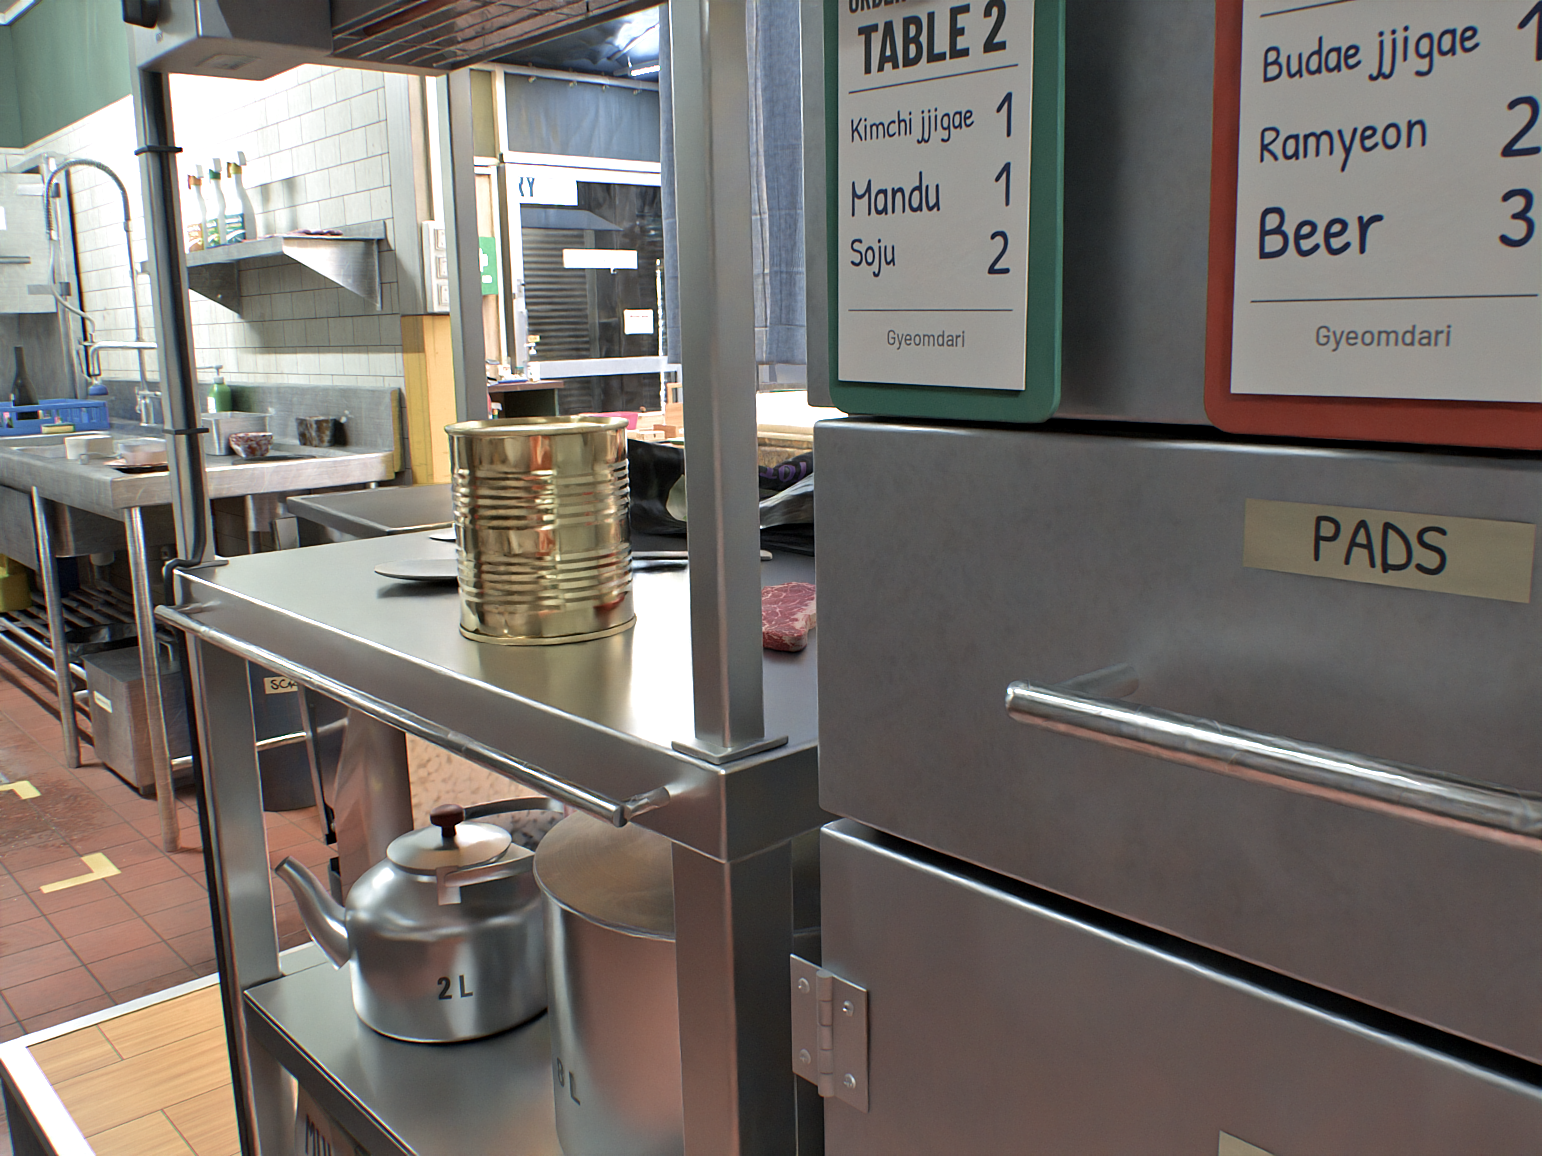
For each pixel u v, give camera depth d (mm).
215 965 2475
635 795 528
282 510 3216
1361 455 316
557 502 701
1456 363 278
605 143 7610
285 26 838
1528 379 268
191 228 3755
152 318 4567
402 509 2409
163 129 917
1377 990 332
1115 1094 399
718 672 515
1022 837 412
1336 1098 344
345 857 2641
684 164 486
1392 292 286
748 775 517
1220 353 319
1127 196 353
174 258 933
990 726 416
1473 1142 318
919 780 442
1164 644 364
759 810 523
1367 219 287
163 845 3071
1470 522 299
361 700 675
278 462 3067
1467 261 273
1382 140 282
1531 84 259
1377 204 285
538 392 7024
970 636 416
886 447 432
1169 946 384
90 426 4707
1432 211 277
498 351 7220
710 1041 549
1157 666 367
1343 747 330
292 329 3684
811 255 444
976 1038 439
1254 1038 360
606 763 566
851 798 468
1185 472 352
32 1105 1565
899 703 444
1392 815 279
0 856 3014
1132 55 345
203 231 3741
